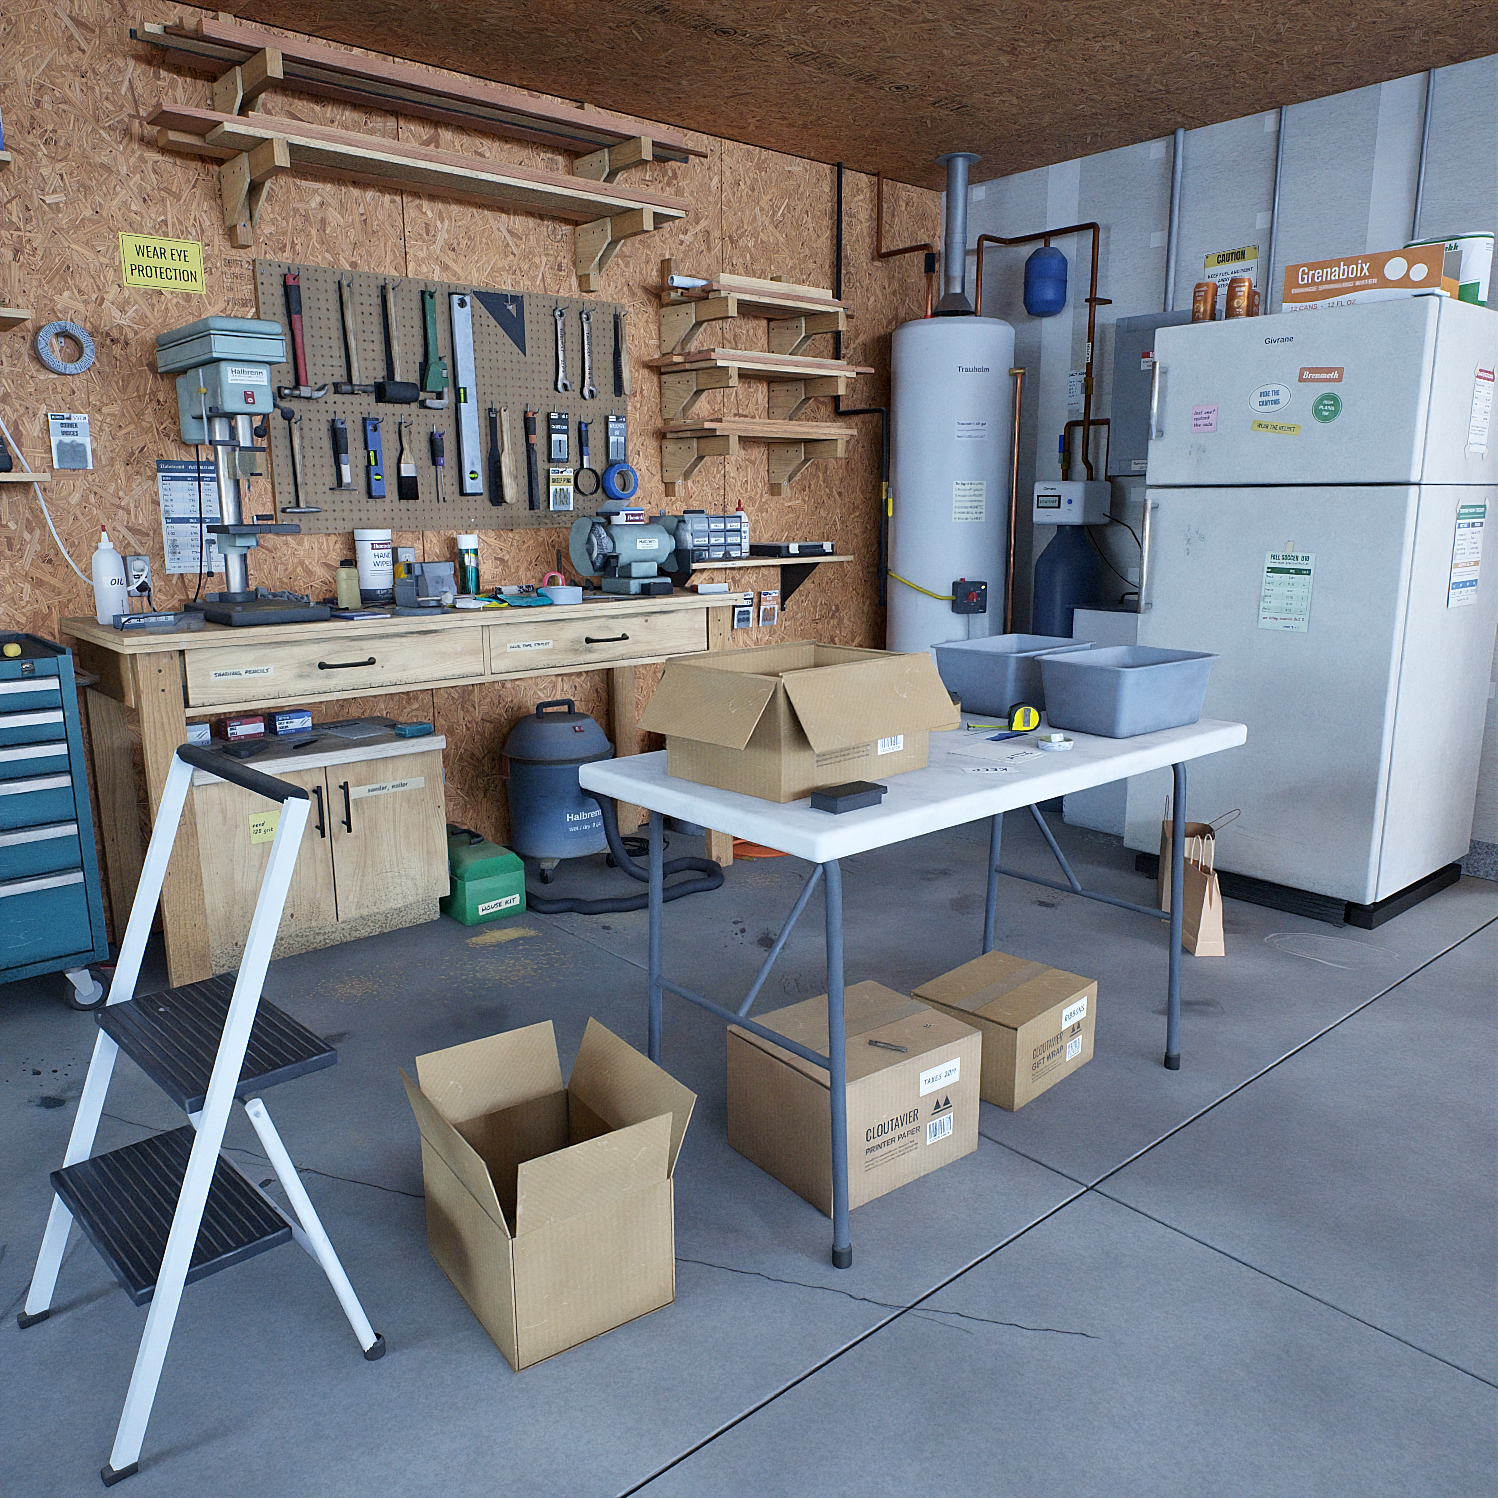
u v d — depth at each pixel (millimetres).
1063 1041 2462
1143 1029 2712
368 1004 2869
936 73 3569
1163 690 2300
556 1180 1620
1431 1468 1485
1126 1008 2824
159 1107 2387
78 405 3019
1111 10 3113
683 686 1889
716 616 3742
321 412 3395
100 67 2940
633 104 3835
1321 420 3162
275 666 2861
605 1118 1912
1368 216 3747
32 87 2855
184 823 2778
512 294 3727
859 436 4856
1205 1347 1698
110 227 3006
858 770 1910
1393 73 3589
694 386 4040
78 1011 2838
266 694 2857
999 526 4594
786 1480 1472
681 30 3231
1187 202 4178
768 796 1814
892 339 4590
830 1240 1948
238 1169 1859
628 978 3016
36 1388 1632
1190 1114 2338
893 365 4586
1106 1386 1625
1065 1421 1564
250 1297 1816
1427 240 3364
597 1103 1940
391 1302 1803
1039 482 4431
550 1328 1670
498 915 3438
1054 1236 1955
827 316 4234
